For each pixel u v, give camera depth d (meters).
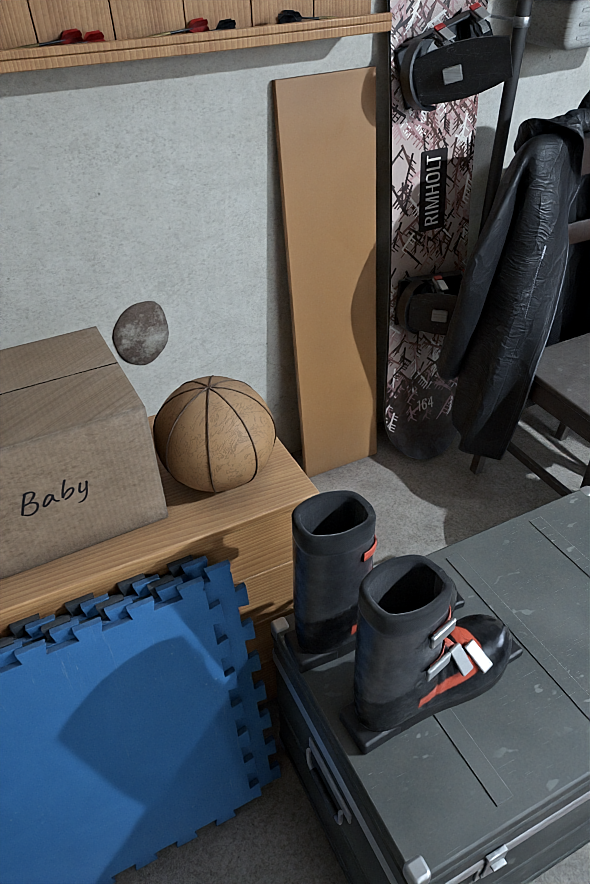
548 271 1.579
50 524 0.965
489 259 1.546
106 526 1.018
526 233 1.525
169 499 1.104
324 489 2.029
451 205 1.770
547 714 1.016
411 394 2.030
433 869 0.862
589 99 1.465
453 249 1.842
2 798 1.031
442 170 1.707
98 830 1.157
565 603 1.172
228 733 1.202
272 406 2.014
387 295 1.970
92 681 1.012
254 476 1.063
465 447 1.856
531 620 1.146
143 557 1.009
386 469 2.093
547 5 1.536
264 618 1.267
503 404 1.767
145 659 1.041
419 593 0.895
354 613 1.022
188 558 1.060
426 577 0.867
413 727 1.004
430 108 1.528
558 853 1.186
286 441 2.128
